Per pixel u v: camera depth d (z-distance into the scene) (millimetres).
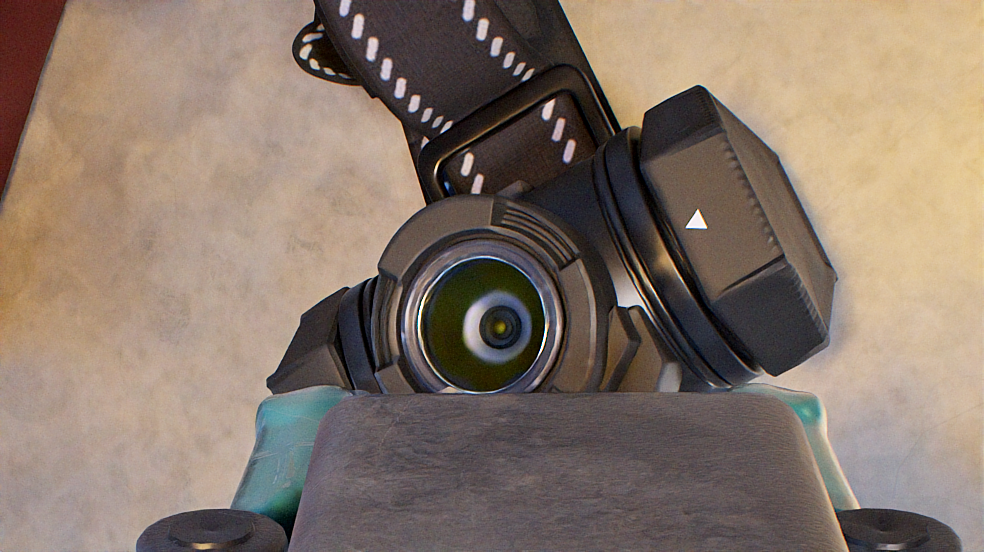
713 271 311
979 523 351
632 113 370
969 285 350
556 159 369
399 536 122
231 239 402
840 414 359
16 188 420
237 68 399
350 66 362
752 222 309
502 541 121
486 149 374
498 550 119
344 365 336
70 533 419
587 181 323
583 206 321
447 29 354
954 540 207
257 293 400
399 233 317
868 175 355
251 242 400
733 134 322
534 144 370
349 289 348
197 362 406
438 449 135
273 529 215
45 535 421
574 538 121
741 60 362
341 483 130
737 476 129
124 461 413
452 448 135
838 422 359
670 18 367
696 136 311
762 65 361
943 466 353
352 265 392
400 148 388
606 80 372
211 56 401
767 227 309
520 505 126
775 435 135
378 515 125
